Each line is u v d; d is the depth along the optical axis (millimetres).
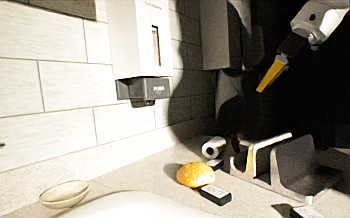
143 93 457
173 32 685
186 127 730
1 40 330
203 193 338
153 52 464
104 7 477
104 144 470
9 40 338
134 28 431
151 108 610
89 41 450
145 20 442
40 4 372
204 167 386
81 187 384
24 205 346
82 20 436
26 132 360
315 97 1797
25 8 354
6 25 334
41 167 366
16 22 345
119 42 467
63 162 396
